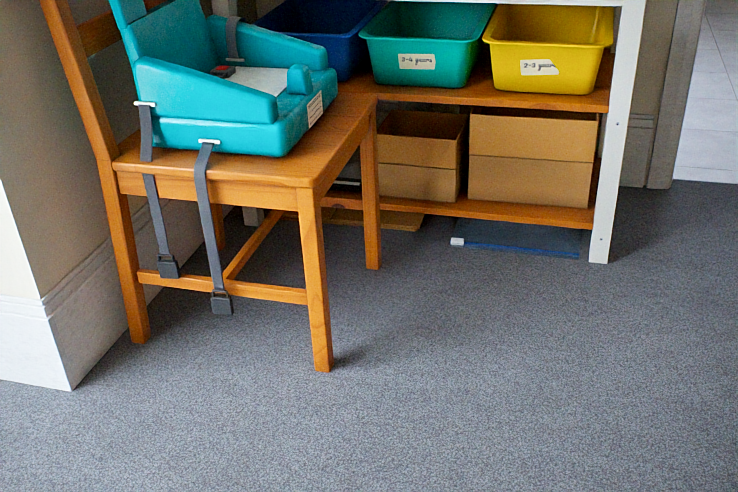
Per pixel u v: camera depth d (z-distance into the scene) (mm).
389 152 1900
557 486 1283
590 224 1814
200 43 1561
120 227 1499
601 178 1744
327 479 1316
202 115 1369
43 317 1449
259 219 2086
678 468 1305
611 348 1584
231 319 1727
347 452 1368
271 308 1757
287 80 1449
